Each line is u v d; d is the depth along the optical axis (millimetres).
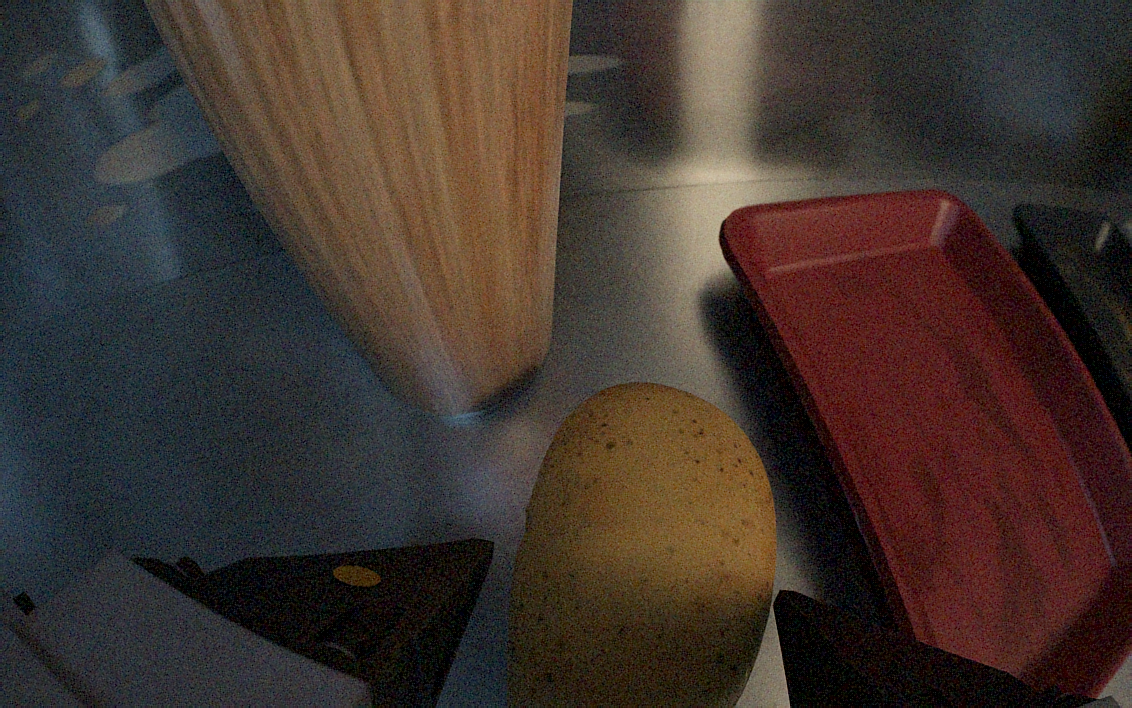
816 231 201
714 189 236
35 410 155
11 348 174
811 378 149
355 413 166
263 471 152
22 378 164
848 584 136
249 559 62
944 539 139
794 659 85
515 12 64
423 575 78
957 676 55
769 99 199
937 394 172
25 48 81
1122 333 195
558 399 172
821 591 135
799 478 156
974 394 172
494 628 130
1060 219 222
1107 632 98
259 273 202
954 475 152
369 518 146
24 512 126
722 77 186
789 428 167
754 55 178
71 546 124
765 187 239
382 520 146
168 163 151
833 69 187
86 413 157
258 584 56
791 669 84
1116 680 95
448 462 158
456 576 81
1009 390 173
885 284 203
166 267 193
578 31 159
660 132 206
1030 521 139
